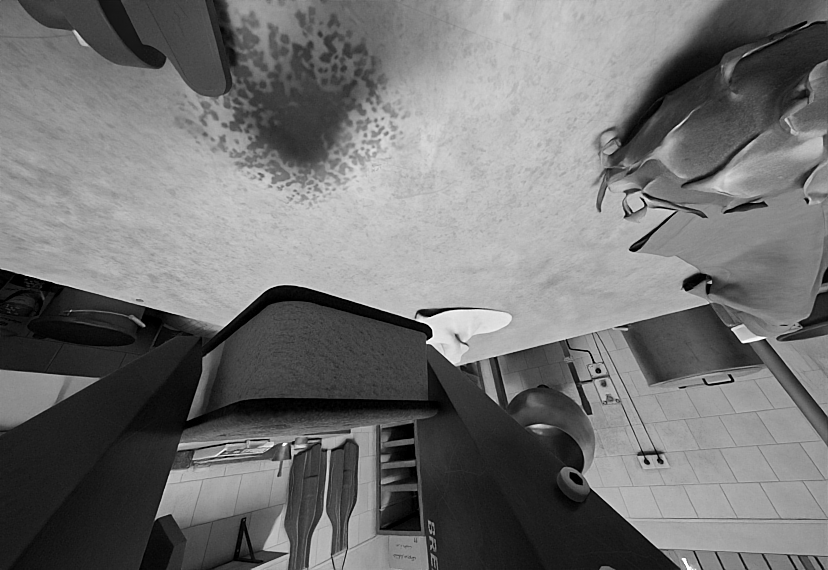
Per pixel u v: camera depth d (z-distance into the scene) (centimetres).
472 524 5.5
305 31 11.5
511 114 15.3
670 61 13.8
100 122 13.6
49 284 108.5
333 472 203.6
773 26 13.0
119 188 16.7
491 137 16.4
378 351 6.6
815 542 151.2
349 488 208.8
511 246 26.1
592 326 49.8
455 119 15.2
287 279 26.9
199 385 7.8
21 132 13.6
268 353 5.1
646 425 206.1
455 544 6.0
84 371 118.6
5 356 103.4
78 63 11.6
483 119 15.4
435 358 8.7
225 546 139.1
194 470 130.9
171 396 5.7
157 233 20.1
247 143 15.2
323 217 20.4
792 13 12.6
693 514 177.3
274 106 13.7
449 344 43.6
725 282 33.0
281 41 11.6
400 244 24.1
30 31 10.6
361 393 5.9
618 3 11.7
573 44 12.8
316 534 179.9
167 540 8.3
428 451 7.8
